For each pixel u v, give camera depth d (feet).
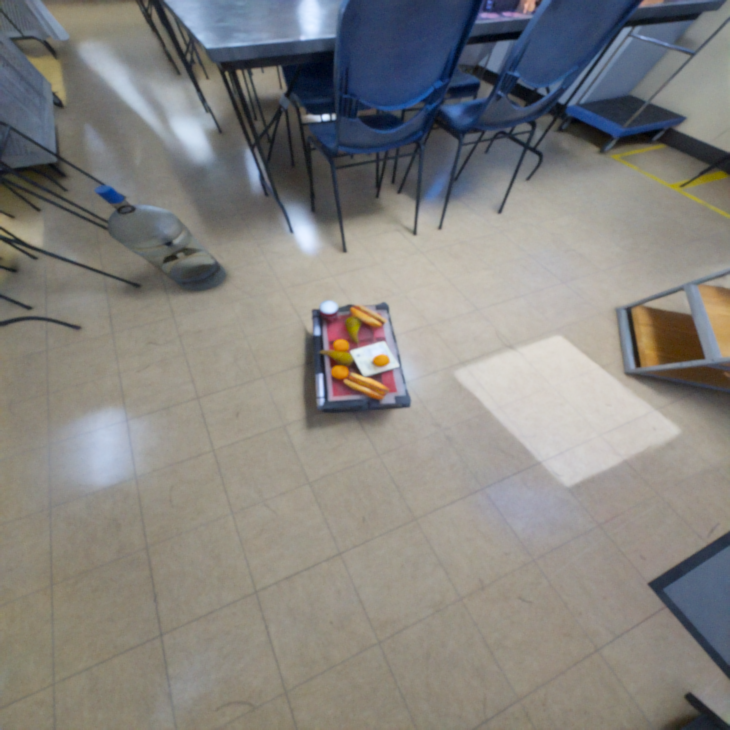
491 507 2.475
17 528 2.354
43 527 2.360
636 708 1.889
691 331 3.219
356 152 2.862
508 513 2.453
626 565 2.279
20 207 4.524
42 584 2.174
